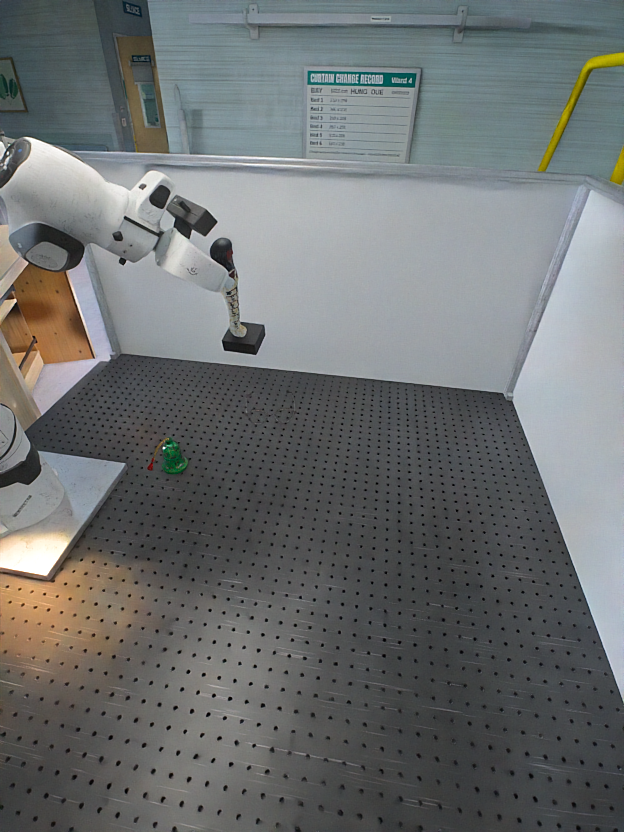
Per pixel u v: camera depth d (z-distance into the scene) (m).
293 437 1.079
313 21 1.433
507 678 0.638
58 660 0.644
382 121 1.649
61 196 0.493
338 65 1.572
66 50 4.675
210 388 1.246
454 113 1.604
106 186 0.531
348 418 1.146
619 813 0.507
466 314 1.129
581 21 1.383
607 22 1.371
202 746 0.563
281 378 1.296
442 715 0.598
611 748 0.566
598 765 0.551
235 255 1.130
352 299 1.155
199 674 0.635
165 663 0.646
